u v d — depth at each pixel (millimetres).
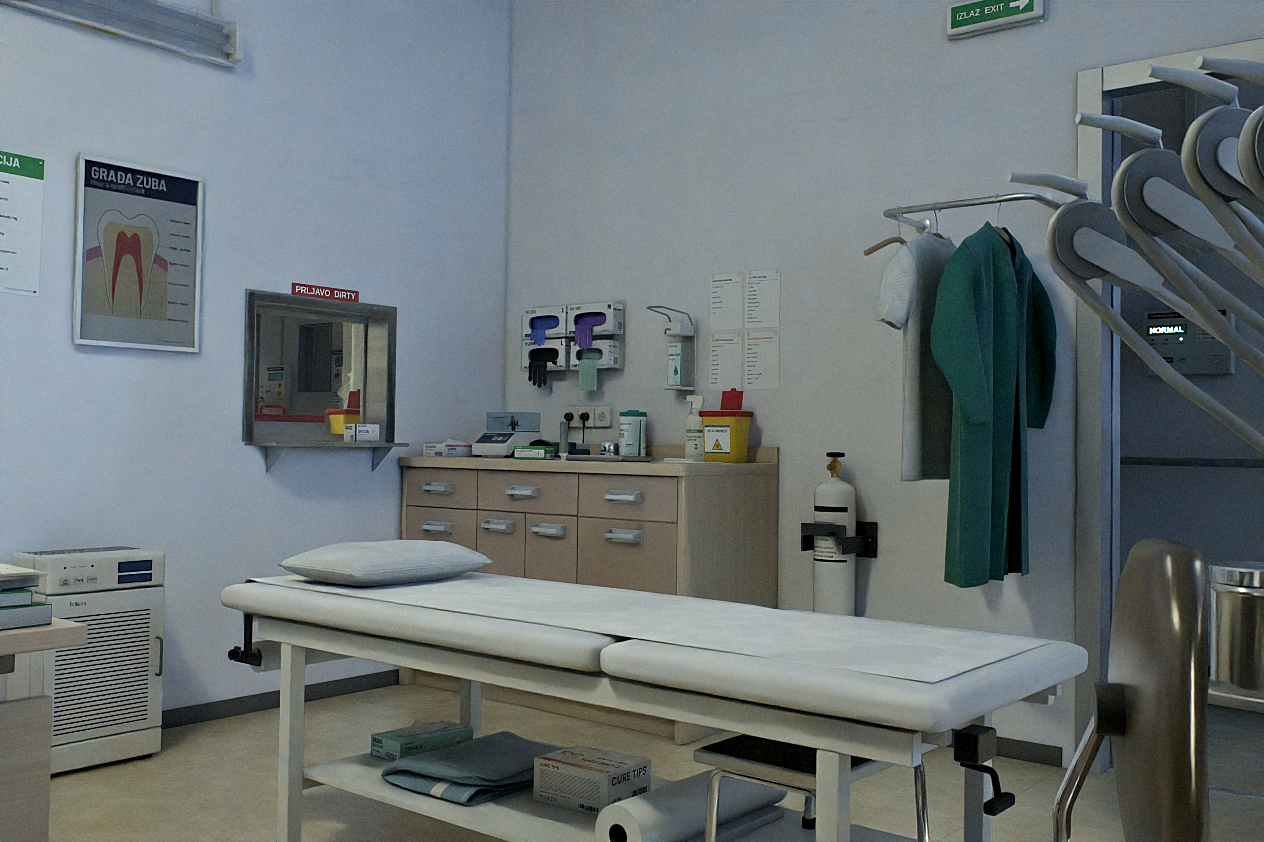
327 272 4458
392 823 3004
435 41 4881
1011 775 3524
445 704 4358
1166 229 752
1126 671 983
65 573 3378
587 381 4777
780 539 4276
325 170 4454
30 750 1412
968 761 1768
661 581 3883
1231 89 695
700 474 3909
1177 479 4957
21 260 3589
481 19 5084
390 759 2827
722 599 4003
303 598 2662
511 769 2645
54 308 3667
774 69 4352
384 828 2964
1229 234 700
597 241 4867
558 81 5032
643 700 2068
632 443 4538
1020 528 3565
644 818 2144
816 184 4226
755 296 4372
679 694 2019
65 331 3693
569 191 4973
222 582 4110
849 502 3975
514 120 5190
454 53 4963
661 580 3883
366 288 4600
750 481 4139
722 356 4457
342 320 4666
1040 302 3646
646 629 2238
